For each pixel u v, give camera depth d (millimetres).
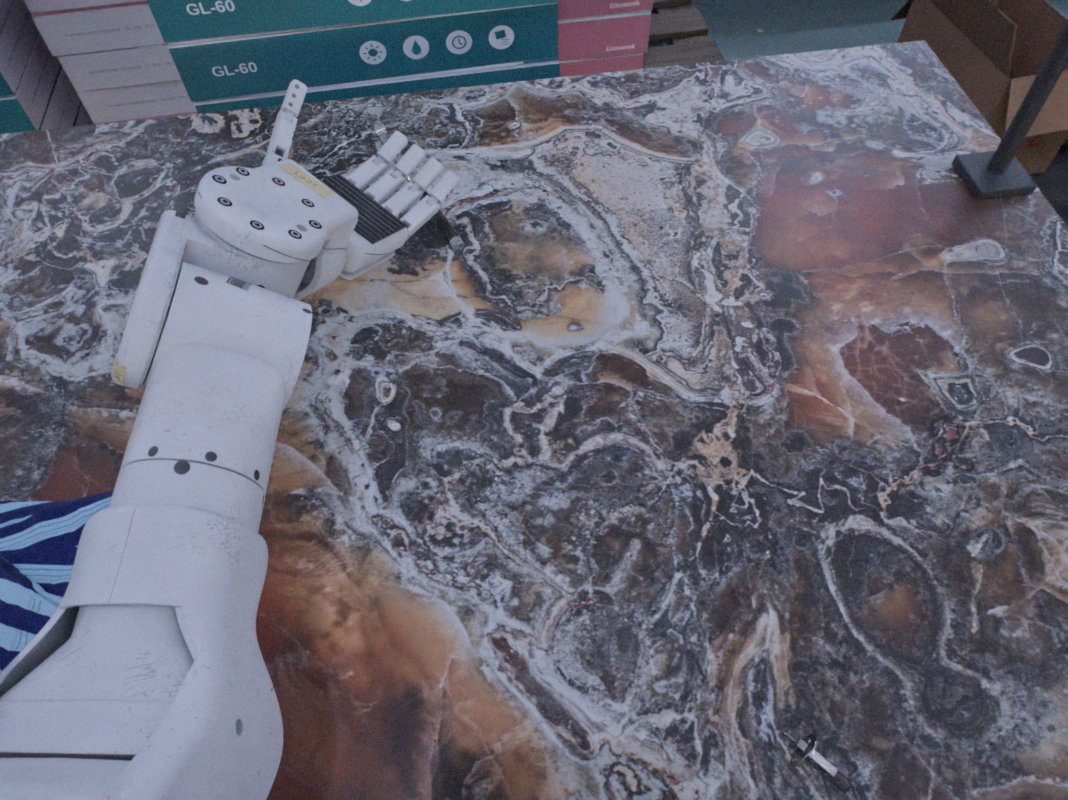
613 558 580
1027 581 563
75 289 749
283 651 546
